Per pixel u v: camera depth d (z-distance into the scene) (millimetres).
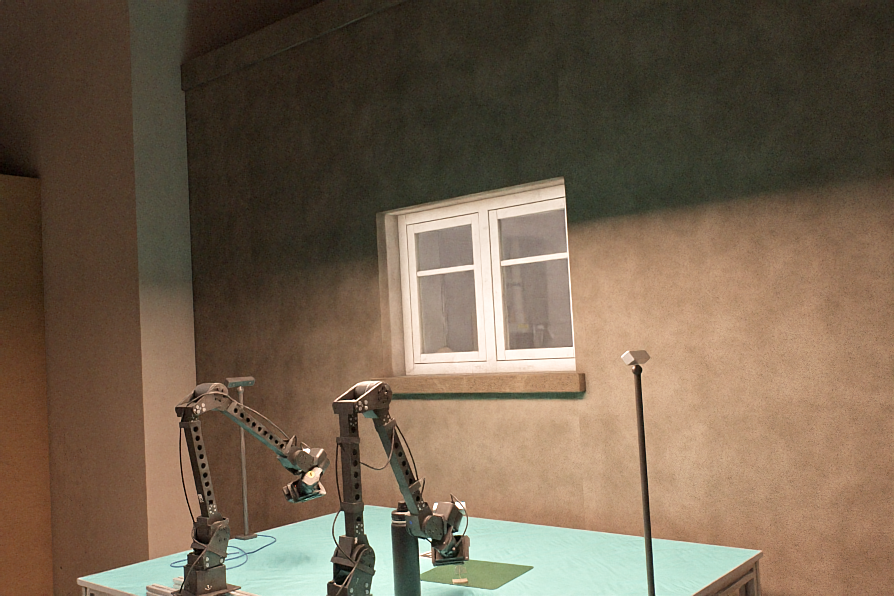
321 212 4038
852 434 2532
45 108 5144
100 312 4717
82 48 4855
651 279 2949
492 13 3393
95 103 4759
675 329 2892
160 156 4621
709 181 2817
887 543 2471
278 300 4240
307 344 4100
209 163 4617
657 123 2936
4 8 5514
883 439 2478
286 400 4198
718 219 2797
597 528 3082
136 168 4502
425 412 3614
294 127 4166
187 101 4753
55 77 5063
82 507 4840
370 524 3271
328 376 4004
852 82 2535
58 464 5025
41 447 5071
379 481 3787
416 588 2234
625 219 3014
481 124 3427
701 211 2834
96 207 4749
